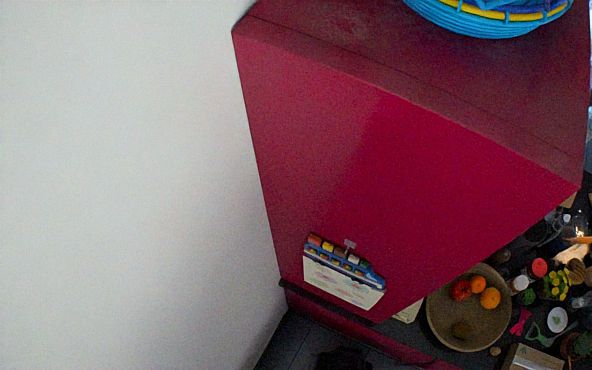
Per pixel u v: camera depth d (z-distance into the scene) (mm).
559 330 1312
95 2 229
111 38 260
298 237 914
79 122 268
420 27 405
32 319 291
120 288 423
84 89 259
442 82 377
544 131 356
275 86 455
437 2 361
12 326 267
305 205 725
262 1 423
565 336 1308
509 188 396
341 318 1641
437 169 437
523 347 1245
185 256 565
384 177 510
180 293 606
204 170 506
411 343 1345
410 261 713
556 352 1287
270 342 2162
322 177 596
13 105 204
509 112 364
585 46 403
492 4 332
